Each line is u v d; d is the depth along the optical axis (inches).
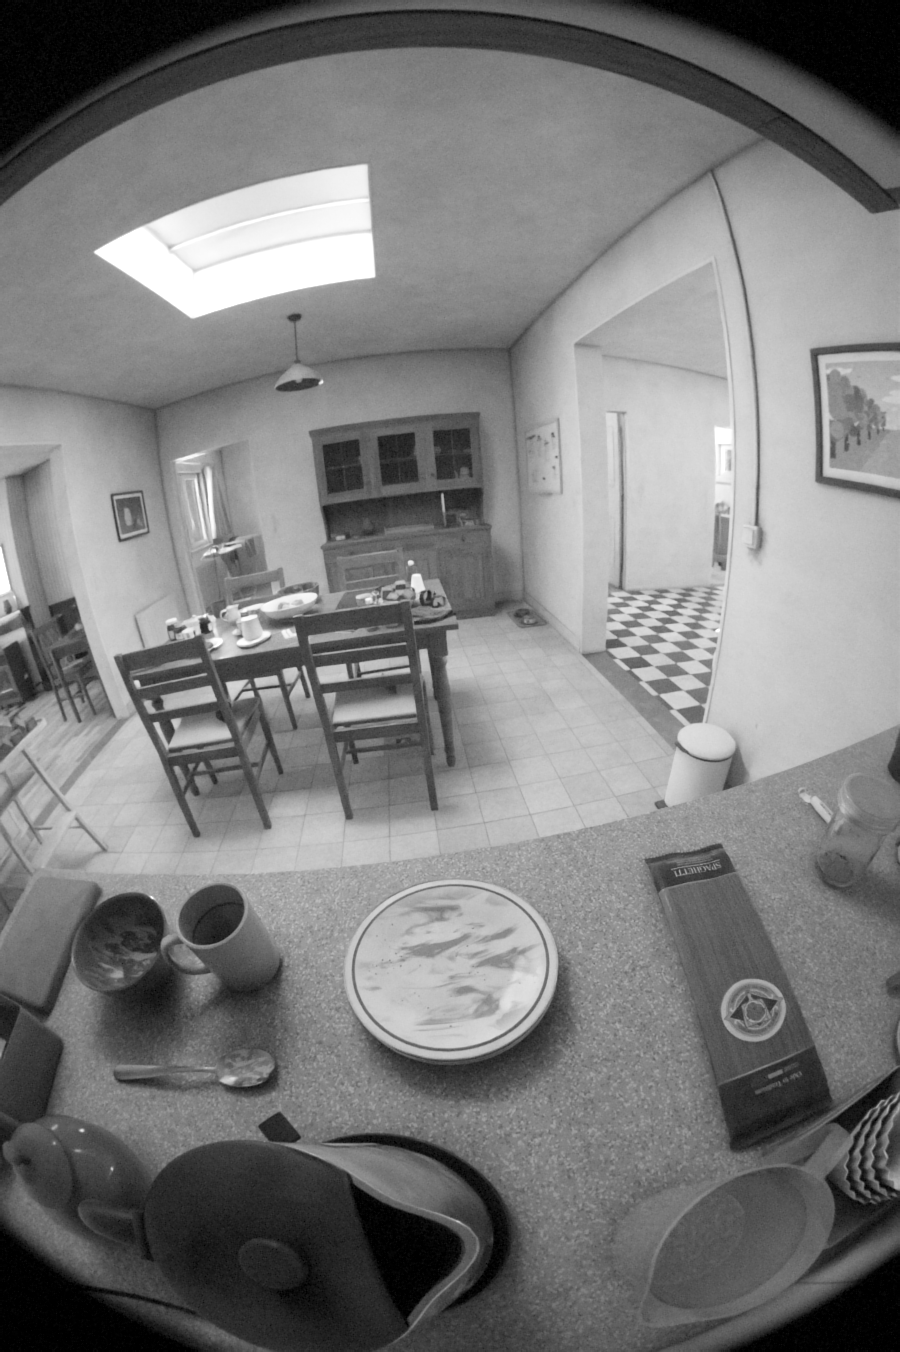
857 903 13.12
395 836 69.57
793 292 26.64
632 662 122.61
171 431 129.79
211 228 44.12
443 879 17.33
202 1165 2.96
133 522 119.58
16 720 43.77
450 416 138.57
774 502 45.58
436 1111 9.62
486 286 81.00
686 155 20.91
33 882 16.49
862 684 36.44
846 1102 5.32
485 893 16.59
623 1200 5.88
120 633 113.82
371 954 14.33
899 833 15.52
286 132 17.36
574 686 112.05
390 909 16.09
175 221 36.17
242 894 13.91
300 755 92.71
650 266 49.18
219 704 61.26
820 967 11.27
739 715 61.53
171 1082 9.10
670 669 116.69
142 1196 3.50
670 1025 11.34
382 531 164.37
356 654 61.79
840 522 35.41
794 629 47.10
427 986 13.30
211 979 13.74
